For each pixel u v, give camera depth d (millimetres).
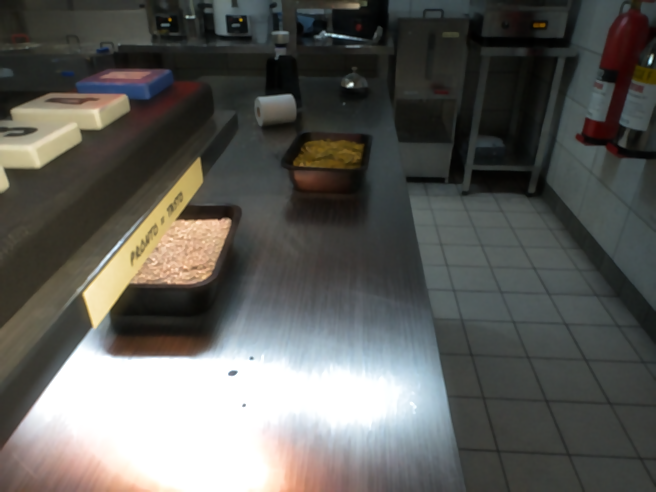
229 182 810
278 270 577
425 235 2514
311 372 433
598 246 2232
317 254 609
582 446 1412
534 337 1827
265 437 373
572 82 2562
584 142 2063
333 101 1287
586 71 2406
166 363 442
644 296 1869
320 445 367
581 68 2461
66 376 428
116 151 190
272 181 813
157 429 380
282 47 1122
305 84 1470
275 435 375
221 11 2708
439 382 422
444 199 2899
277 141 997
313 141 886
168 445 367
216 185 799
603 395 1580
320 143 872
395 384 420
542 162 2945
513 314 1947
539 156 2793
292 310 510
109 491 335
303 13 3066
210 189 784
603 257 2187
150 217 191
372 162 891
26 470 348
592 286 2116
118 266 166
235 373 431
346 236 649
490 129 3386
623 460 1372
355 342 467
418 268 581
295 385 419
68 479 342
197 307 491
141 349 459
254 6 2691
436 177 3198
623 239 2029
